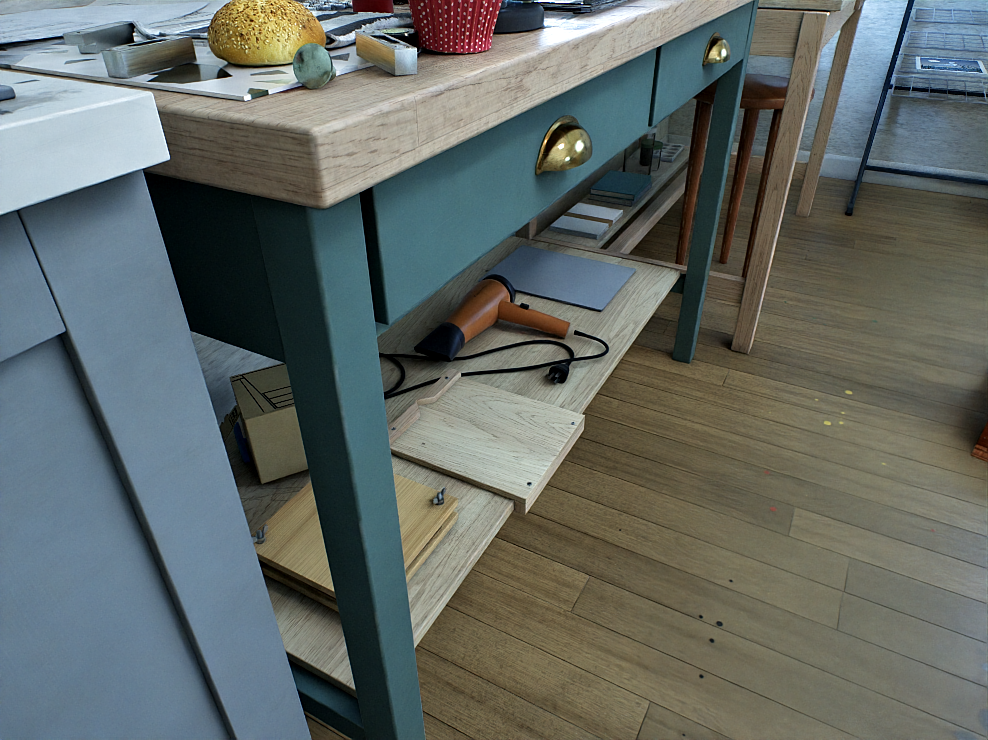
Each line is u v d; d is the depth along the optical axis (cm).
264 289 43.8
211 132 34.8
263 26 41.7
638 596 112.8
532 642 105.9
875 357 172.3
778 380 164.3
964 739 92.9
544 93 51.9
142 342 34.6
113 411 34.2
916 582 114.7
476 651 104.7
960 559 118.7
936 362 170.2
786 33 136.4
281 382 99.5
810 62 136.2
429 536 87.6
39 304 29.6
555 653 104.3
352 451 46.9
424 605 83.3
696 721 95.4
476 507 96.9
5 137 24.9
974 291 201.5
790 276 210.7
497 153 54.0
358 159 34.9
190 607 42.6
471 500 98.1
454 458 103.9
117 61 40.0
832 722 95.1
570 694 98.8
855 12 214.0
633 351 175.6
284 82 39.2
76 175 27.5
